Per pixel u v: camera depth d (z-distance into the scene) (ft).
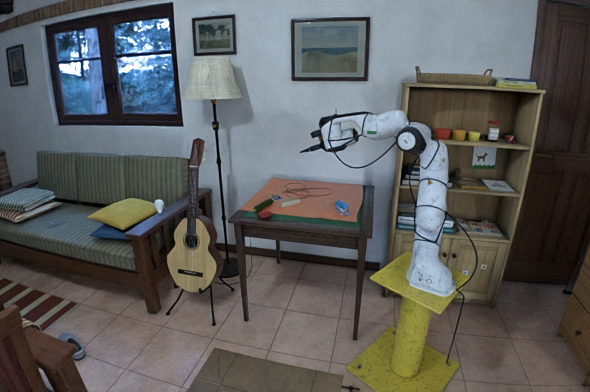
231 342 5.899
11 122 9.720
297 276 7.973
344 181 7.647
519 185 5.883
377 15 6.339
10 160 10.306
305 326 6.328
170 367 5.275
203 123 8.025
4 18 8.503
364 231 5.179
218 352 5.640
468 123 6.508
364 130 4.444
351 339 5.986
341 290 7.437
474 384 4.878
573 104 6.035
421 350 4.913
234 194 8.480
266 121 7.621
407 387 4.882
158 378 5.036
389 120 4.182
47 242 6.841
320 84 7.055
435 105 6.554
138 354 5.502
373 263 8.129
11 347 2.769
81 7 7.717
